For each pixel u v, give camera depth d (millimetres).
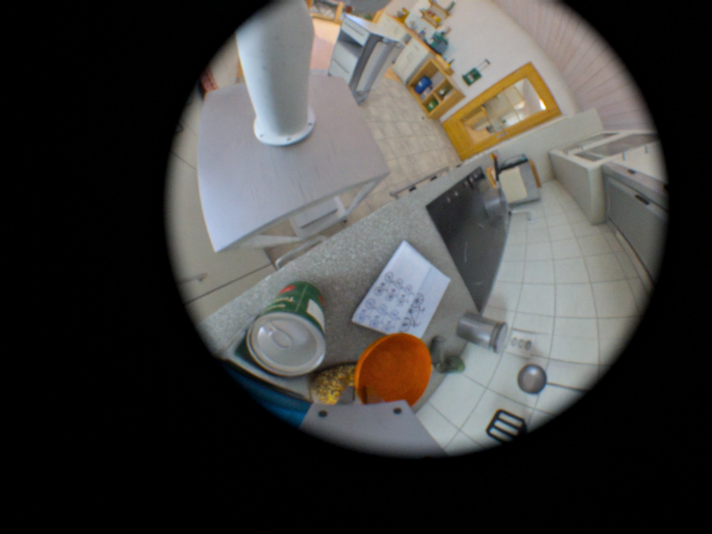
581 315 155
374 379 89
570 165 499
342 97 245
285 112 112
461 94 1721
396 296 218
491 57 1190
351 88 993
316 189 187
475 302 389
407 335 137
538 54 737
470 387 167
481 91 1647
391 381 95
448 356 260
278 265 179
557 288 296
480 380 177
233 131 85
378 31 551
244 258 287
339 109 236
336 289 169
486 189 661
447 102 1864
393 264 227
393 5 1196
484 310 427
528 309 313
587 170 313
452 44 1365
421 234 309
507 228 828
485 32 942
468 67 1511
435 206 356
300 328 62
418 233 304
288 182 157
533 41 647
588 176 316
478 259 450
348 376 101
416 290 246
